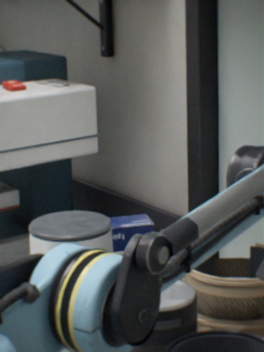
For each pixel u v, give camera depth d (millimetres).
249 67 1131
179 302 822
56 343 565
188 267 612
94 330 535
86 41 1488
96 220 924
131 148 1426
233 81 1162
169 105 1320
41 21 1608
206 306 949
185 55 1267
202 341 805
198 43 1157
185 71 1274
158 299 562
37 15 1617
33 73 1337
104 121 1482
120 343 557
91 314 531
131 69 1389
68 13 1523
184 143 1304
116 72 1426
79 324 536
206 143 1196
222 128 1197
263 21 1096
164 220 1352
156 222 1372
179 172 1326
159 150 1361
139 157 1411
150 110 1363
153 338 817
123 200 1442
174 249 542
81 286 539
